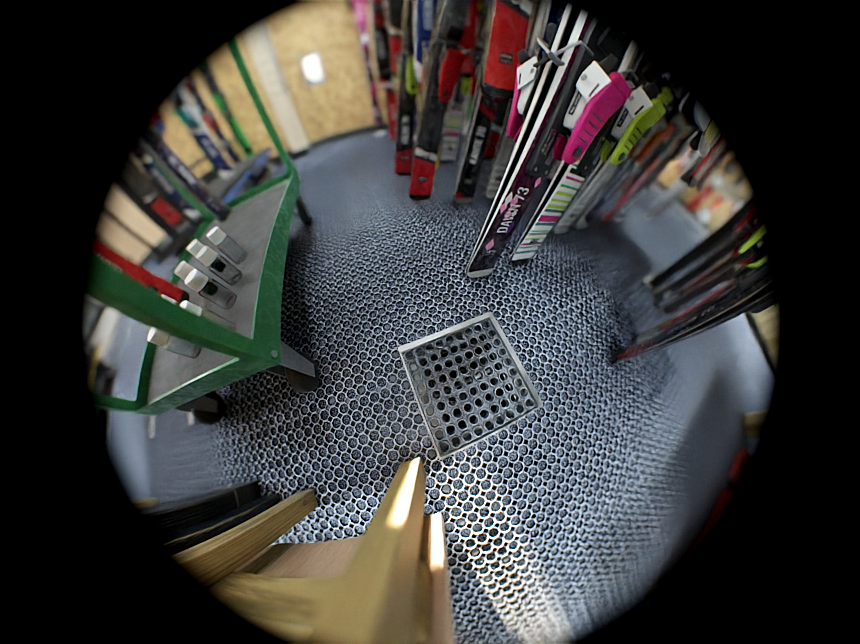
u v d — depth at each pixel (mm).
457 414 490
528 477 294
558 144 192
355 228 635
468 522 262
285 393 381
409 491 187
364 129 1402
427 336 436
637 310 459
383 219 660
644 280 509
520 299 481
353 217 676
